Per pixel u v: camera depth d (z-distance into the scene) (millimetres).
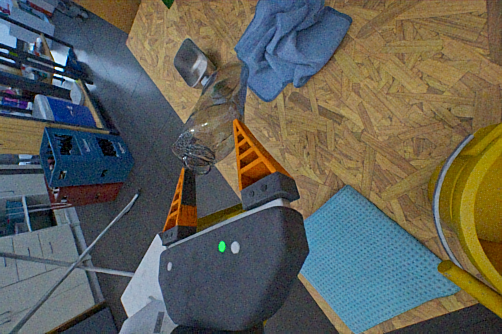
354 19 273
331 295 293
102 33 1963
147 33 561
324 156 300
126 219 1788
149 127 1534
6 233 2268
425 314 239
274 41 307
